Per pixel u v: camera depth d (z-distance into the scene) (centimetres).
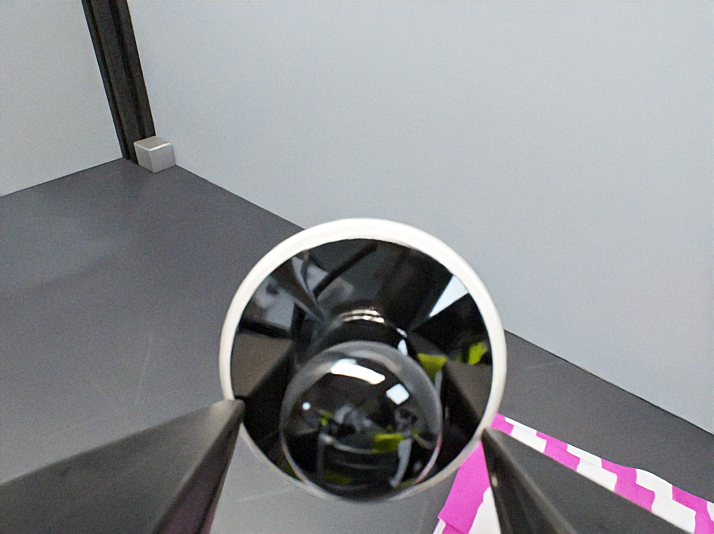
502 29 34.3
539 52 33.4
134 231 56.9
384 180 47.5
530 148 36.9
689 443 37.5
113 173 68.2
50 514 5.4
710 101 28.8
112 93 66.0
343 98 46.1
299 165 54.4
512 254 42.2
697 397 37.7
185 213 60.7
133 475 6.5
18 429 35.5
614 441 37.3
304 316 10.3
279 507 31.9
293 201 58.0
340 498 6.7
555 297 41.5
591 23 30.7
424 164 43.7
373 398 6.5
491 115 37.7
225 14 50.8
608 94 32.0
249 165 60.2
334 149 49.8
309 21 44.4
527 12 32.8
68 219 58.2
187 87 60.9
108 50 61.1
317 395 6.6
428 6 36.8
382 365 6.7
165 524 5.6
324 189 53.6
